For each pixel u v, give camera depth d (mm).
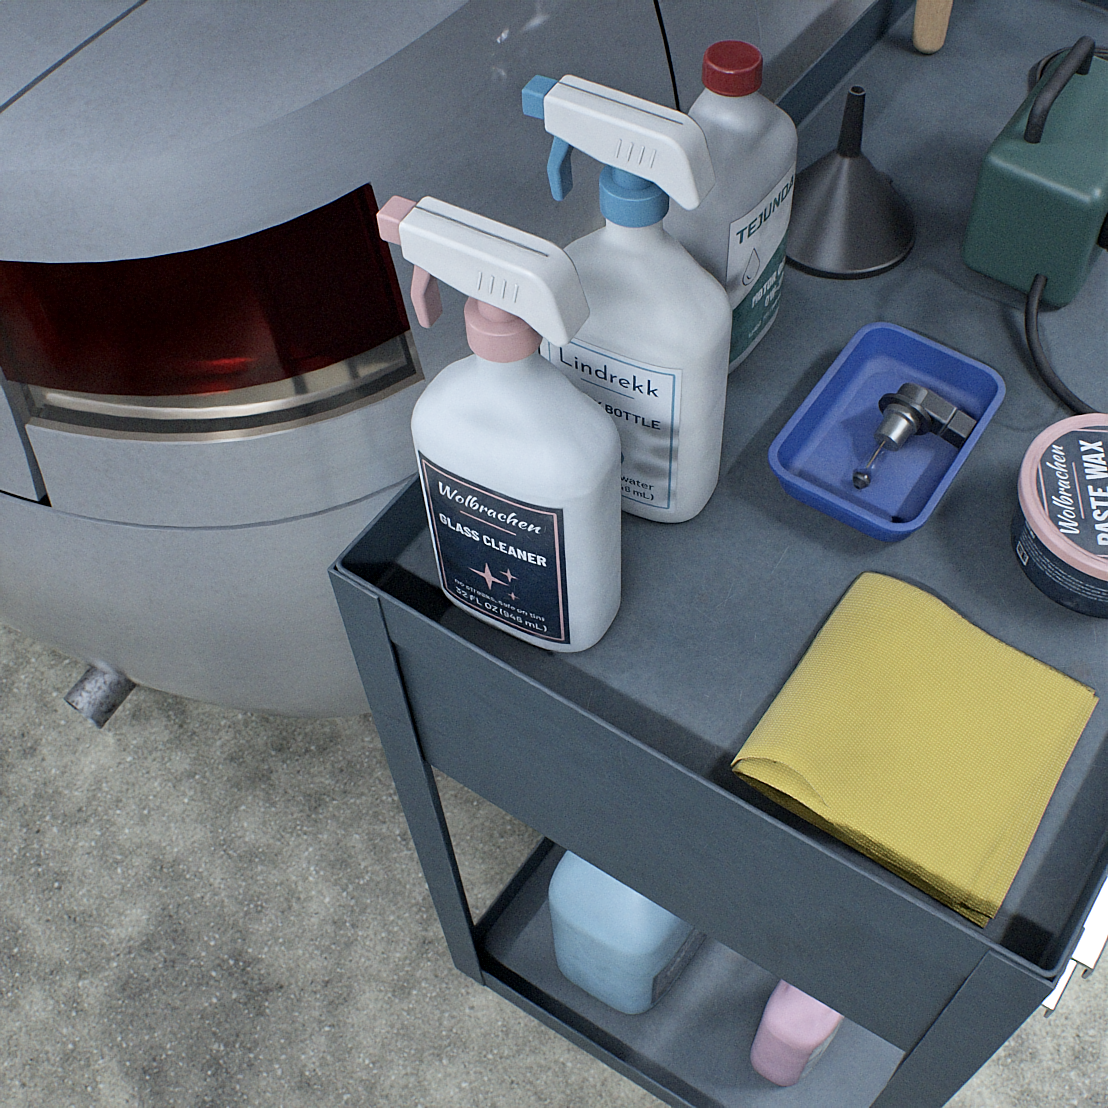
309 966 1492
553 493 656
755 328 890
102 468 1043
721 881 767
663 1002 1317
